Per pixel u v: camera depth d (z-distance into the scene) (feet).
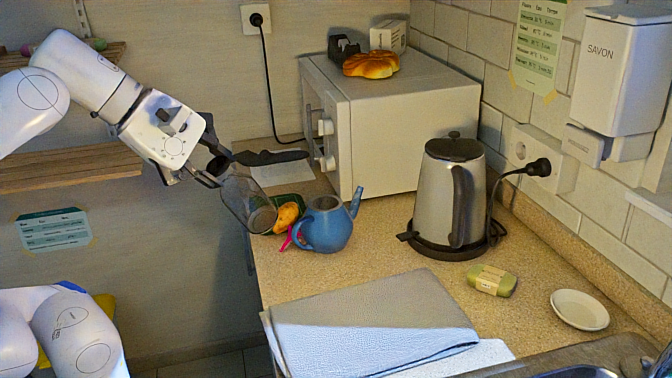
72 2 4.493
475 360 2.607
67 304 2.529
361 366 2.524
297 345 2.650
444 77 4.113
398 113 3.825
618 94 2.343
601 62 2.398
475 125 4.048
